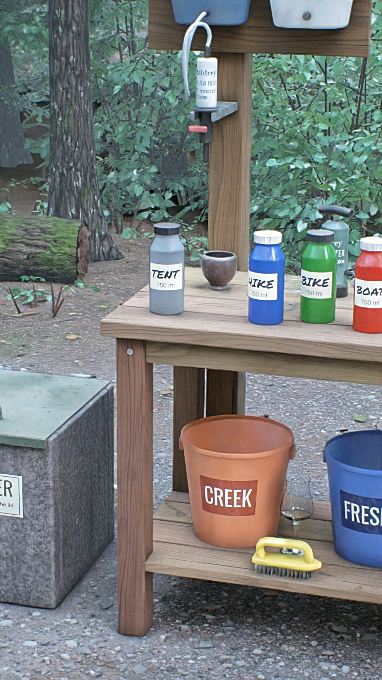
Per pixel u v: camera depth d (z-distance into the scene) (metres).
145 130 7.899
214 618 3.624
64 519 3.657
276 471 3.502
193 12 3.511
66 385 3.898
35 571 3.632
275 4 3.455
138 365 3.324
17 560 3.639
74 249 6.752
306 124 7.013
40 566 3.624
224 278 3.540
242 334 3.206
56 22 6.914
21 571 3.644
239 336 3.209
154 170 8.039
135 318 3.314
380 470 3.616
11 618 3.614
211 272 3.534
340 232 3.462
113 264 7.203
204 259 3.543
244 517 3.509
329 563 3.468
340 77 8.201
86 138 7.087
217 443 3.700
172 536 3.607
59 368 5.573
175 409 3.820
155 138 8.429
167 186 8.454
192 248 7.559
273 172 7.782
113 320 3.297
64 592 3.705
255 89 8.500
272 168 7.792
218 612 3.654
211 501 3.510
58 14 6.898
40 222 6.830
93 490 3.852
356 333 3.213
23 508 3.592
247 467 3.454
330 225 3.466
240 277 3.691
